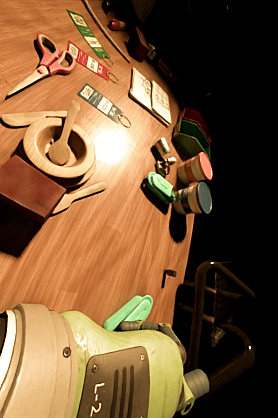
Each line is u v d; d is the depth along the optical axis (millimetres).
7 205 159
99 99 275
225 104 1587
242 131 3901
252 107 3762
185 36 1404
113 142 288
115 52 335
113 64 319
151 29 536
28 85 184
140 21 416
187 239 437
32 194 135
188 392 86
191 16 1275
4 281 146
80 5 272
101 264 236
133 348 65
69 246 206
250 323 912
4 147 161
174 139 460
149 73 442
